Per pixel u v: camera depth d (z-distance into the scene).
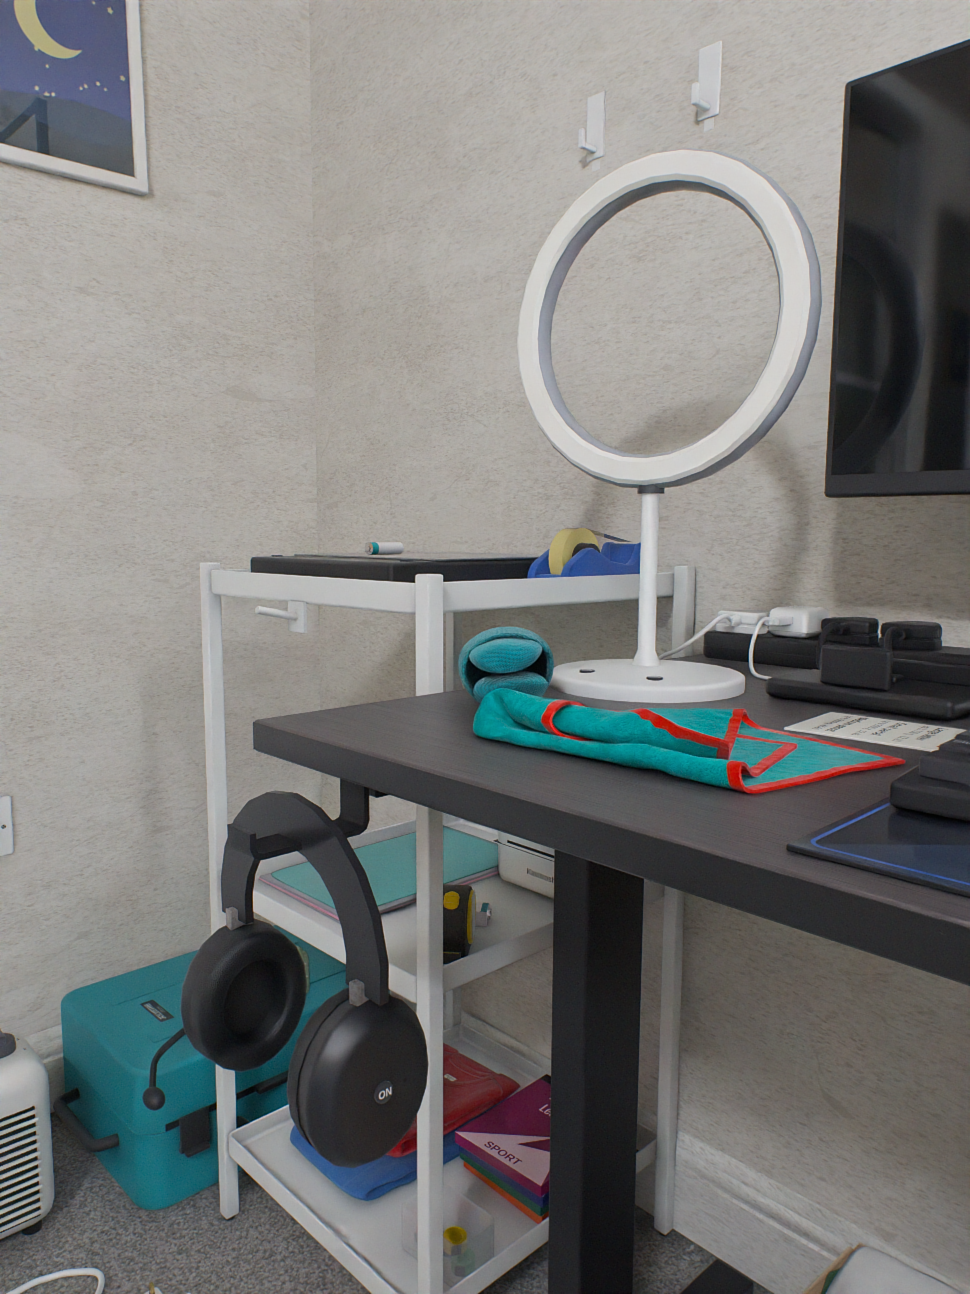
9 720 1.328
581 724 0.544
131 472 1.415
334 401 1.583
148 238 1.399
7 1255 1.130
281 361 1.571
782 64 0.968
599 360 1.170
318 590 0.921
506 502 1.308
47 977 1.399
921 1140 0.955
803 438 0.985
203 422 1.486
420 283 1.401
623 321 1.139
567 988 0.814
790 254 0.665
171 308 1.433
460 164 1.319
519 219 1.248
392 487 1.489
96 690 1.409
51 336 1.319
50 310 1.315
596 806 0.434
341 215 1.527
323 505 1.631
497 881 1.156
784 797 0.450
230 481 1.528
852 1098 1.005
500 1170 1.072
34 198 1.287
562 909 0.811
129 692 1.445
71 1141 1.341
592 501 1.197
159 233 1.410
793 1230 1.058
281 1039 0.632
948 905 0.320
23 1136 1.131
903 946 0.321
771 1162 1.085
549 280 0.788
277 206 1.539
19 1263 1.117
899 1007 0.960
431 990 0.845
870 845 0.372
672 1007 1.124
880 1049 0.978
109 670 1.420
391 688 1.533
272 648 1.611
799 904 0.349
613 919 0.816
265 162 1.517
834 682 0.687
